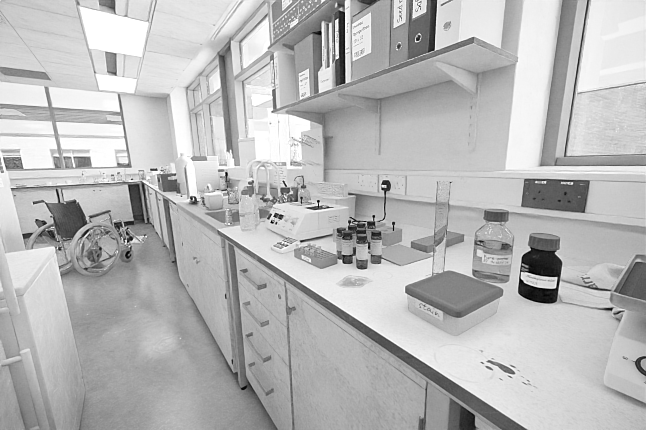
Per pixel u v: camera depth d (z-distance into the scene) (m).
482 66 0.911
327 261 0.823
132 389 1.534
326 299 0.636
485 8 0.814
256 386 1.338
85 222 3.035
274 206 1.295
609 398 0.363
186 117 6.105
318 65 1.310
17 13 2.747
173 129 6.122
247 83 3.705
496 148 0.982
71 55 3.790
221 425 1.309
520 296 0.626
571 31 1.032
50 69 4.317
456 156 1.100
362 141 1.506
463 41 0.743
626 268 0.438
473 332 0.503
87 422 1.348
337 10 1.207
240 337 1.446
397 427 0.576
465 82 0.949
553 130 1.109
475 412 0.406
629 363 0.359
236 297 1.400
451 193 1.076
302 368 0.903
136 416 1.370
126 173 6.054
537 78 1.014
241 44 3.691
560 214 0.816
